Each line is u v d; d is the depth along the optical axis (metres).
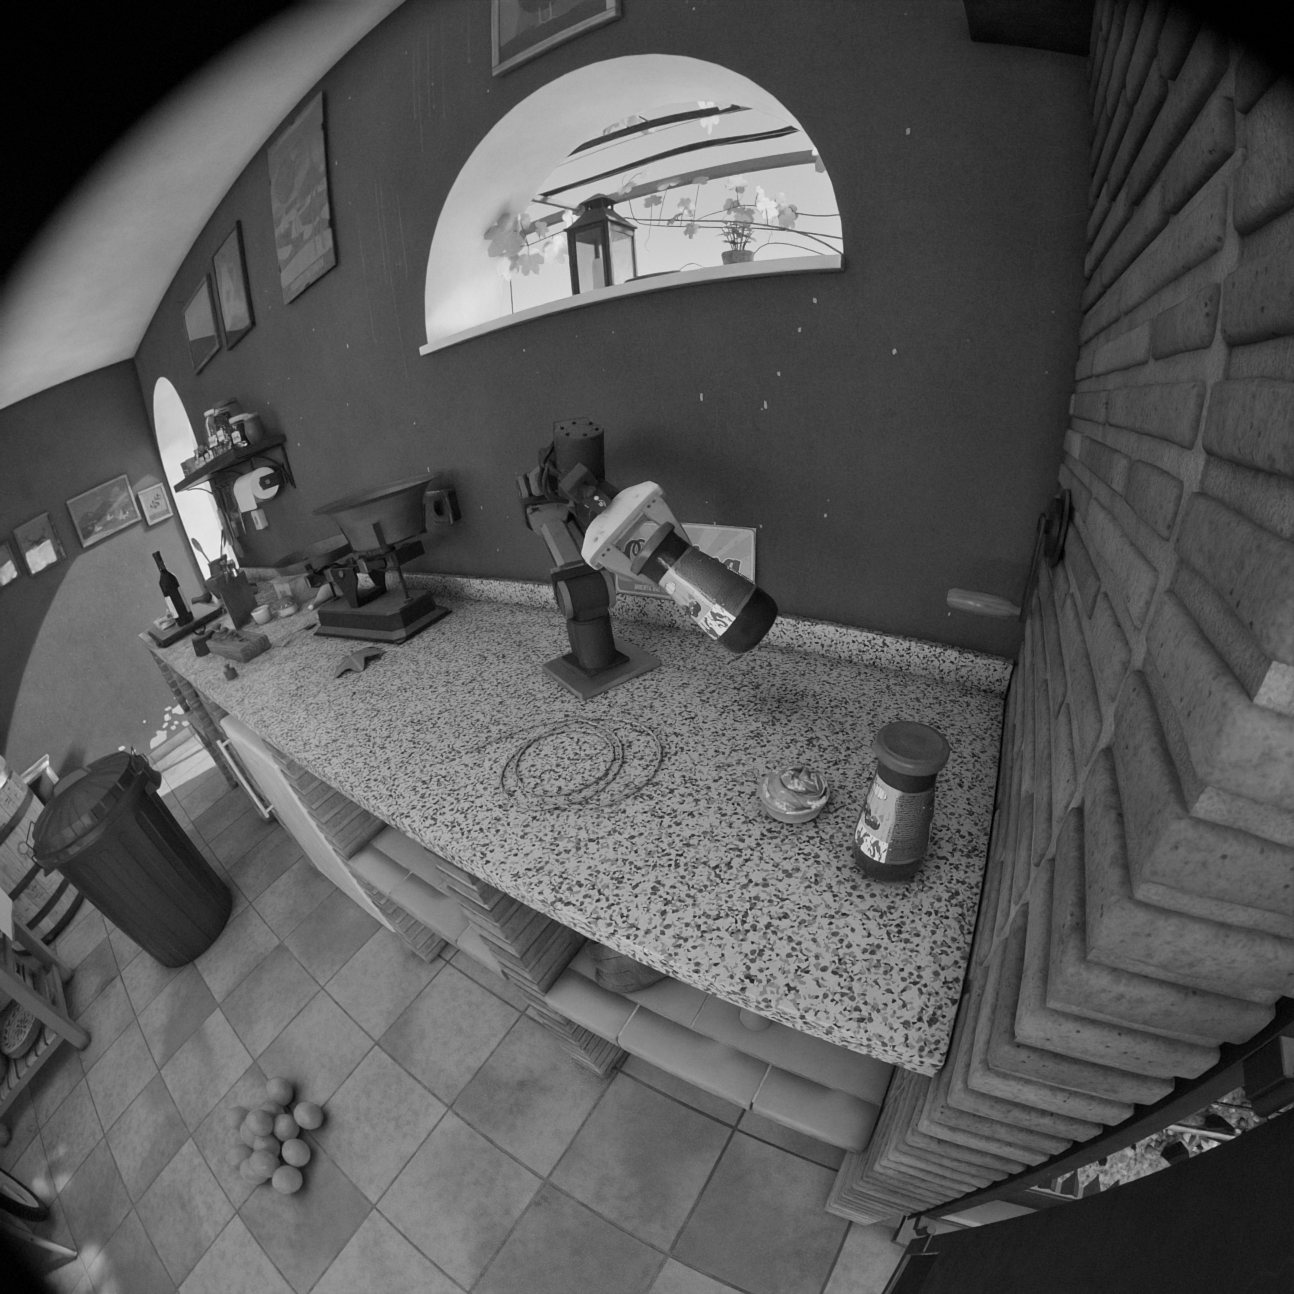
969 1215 0.582
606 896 0.509
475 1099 1.097
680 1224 0.894
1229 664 0.127
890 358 0.580
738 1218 0.905
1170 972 0.175
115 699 1.969
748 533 0.829
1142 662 0.208
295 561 1.086
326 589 1.347
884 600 0.800
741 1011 0.803
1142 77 0.117
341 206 0.652
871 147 0.404
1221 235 0.099
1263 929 0.143
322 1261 0.709
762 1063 0.756
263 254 0.787
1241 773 0.116
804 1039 0.785
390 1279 0.719
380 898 1.203
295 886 1.610
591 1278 0.791
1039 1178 0.377
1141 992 0.181
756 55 0.349
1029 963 0.257
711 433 0.750
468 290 0.831
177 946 1.237
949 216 0.432
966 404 0.576
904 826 0.456
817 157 1.079
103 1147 0.708
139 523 1.842
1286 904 0.128
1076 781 0.281
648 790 0.631
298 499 1.353
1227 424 0.118
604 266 0.678
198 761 2.279
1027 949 0.271
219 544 2.358
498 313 0.934
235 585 1.302
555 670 0.854
